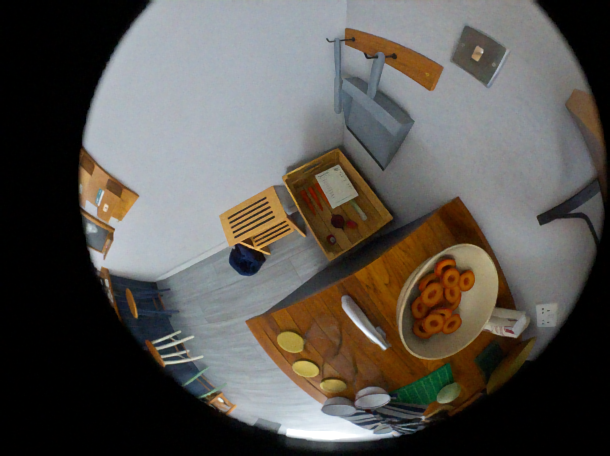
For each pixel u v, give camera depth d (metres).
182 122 0.285
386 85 0.367
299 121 0.584
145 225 0.350
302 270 1.061
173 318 0.542
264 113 0.464
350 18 0.295
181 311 0.646
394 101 0.377
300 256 1.111
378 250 0.438
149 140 0.220
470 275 0.239
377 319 0.251
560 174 0.076
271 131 0.544
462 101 0.214
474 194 0.278
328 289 0.285
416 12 0.161
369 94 0.339
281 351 0.198
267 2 0.175
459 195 0.323
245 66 0.299
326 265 1.088
